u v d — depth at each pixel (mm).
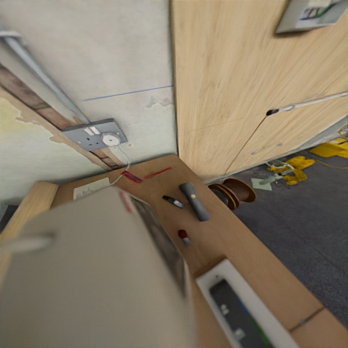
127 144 393
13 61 171
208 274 192
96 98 247
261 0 195
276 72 332
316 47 307
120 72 224
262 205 1054
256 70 305
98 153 391
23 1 137
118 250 88
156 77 252
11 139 259
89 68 204
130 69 225
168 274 99
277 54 286
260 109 458
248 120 496
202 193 331
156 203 322
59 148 319
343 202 997
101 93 242
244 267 204
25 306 70
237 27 215
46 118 251
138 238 102
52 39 166
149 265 86
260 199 1100
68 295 72
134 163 505
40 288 76
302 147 1348
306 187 1145
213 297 163
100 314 65
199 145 537
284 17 222
